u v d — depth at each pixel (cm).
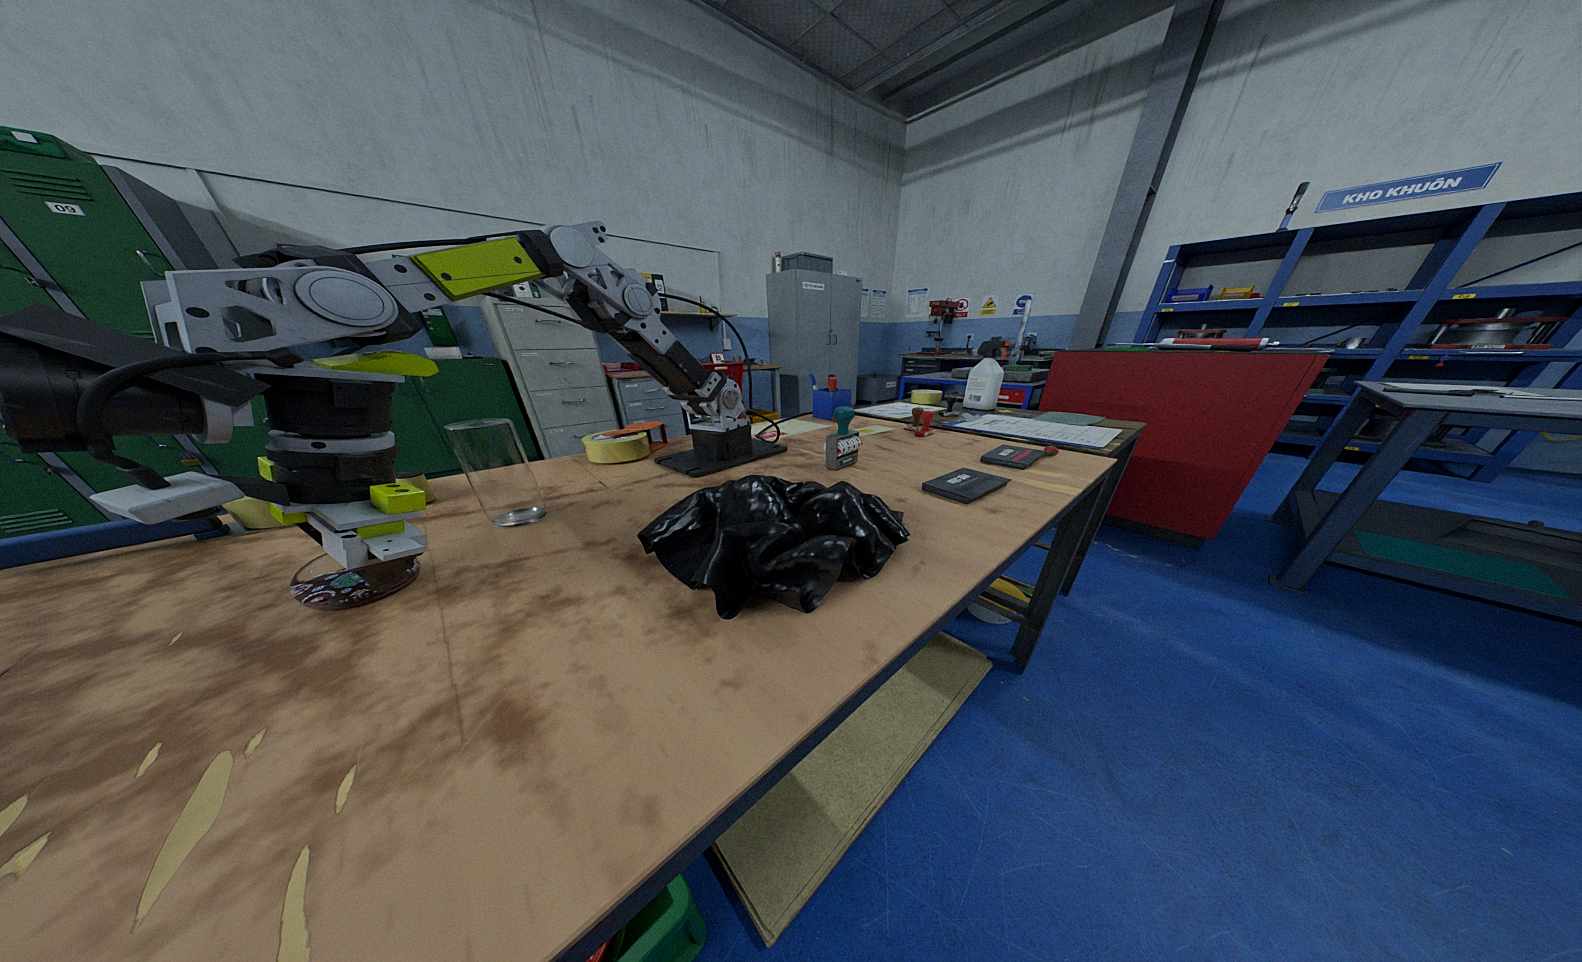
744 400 401.9
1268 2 241.6
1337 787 69.4
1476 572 103.0
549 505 49.7
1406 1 212.2
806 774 70.1
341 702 22.6
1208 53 263.7
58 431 18.3
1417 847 61.2
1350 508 109.8
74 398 18.2
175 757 19.6
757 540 32.1
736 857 58.9
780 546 30.9
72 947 13.4
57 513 150.7
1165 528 150.9
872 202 421.6
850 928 53.2
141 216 141.2
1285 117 250.8
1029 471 61.0
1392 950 50.9
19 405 17.1
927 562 36.3
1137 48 285.1
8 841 16.3
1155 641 103.1
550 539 41.1
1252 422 124.8
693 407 61.1
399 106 196.1
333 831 16.6
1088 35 300.3
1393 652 98.9
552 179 243.9
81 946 13.5
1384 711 83.4
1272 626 108.1
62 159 129.2
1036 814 65.8
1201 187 285.4
